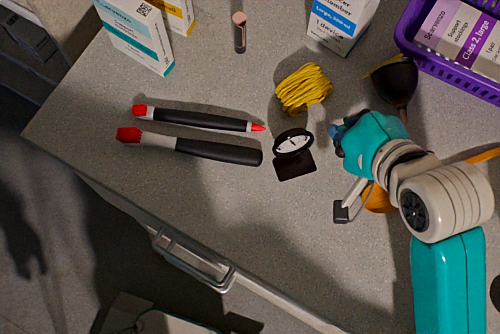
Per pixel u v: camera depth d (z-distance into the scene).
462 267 0.518
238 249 0.720
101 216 1.667
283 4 0.835
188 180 0.749
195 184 0.747
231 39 0.816
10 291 1.597
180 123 0.763
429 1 0.835
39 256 1.629
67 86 0.791
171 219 0.732
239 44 0.781
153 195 0.742
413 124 0.776
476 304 0.540
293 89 0.755
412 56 0.765
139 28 0.683
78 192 1.690
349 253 0.719
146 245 1.641
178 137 0.746
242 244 0.722
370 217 0.734
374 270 0.712
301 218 0.733
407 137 0.594
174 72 0.799
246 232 0.727
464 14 0.795
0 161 1.720
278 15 0.829
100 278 1.610
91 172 0.751
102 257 1.629
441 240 0.514
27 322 1.571
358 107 0.783
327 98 0.787
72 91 0.789
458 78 0.796
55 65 1.246
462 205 0.492
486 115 0.780
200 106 0.782
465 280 0.525
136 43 0.738
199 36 0.817
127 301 1.485
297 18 0.828
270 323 1.573
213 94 0.788
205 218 0.732
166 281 1.608
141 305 1.485
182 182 0.748
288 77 0.759
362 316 0.695
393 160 0.555
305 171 0.752
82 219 1.664
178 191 0.744
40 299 1.591
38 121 0.774
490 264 0.716
